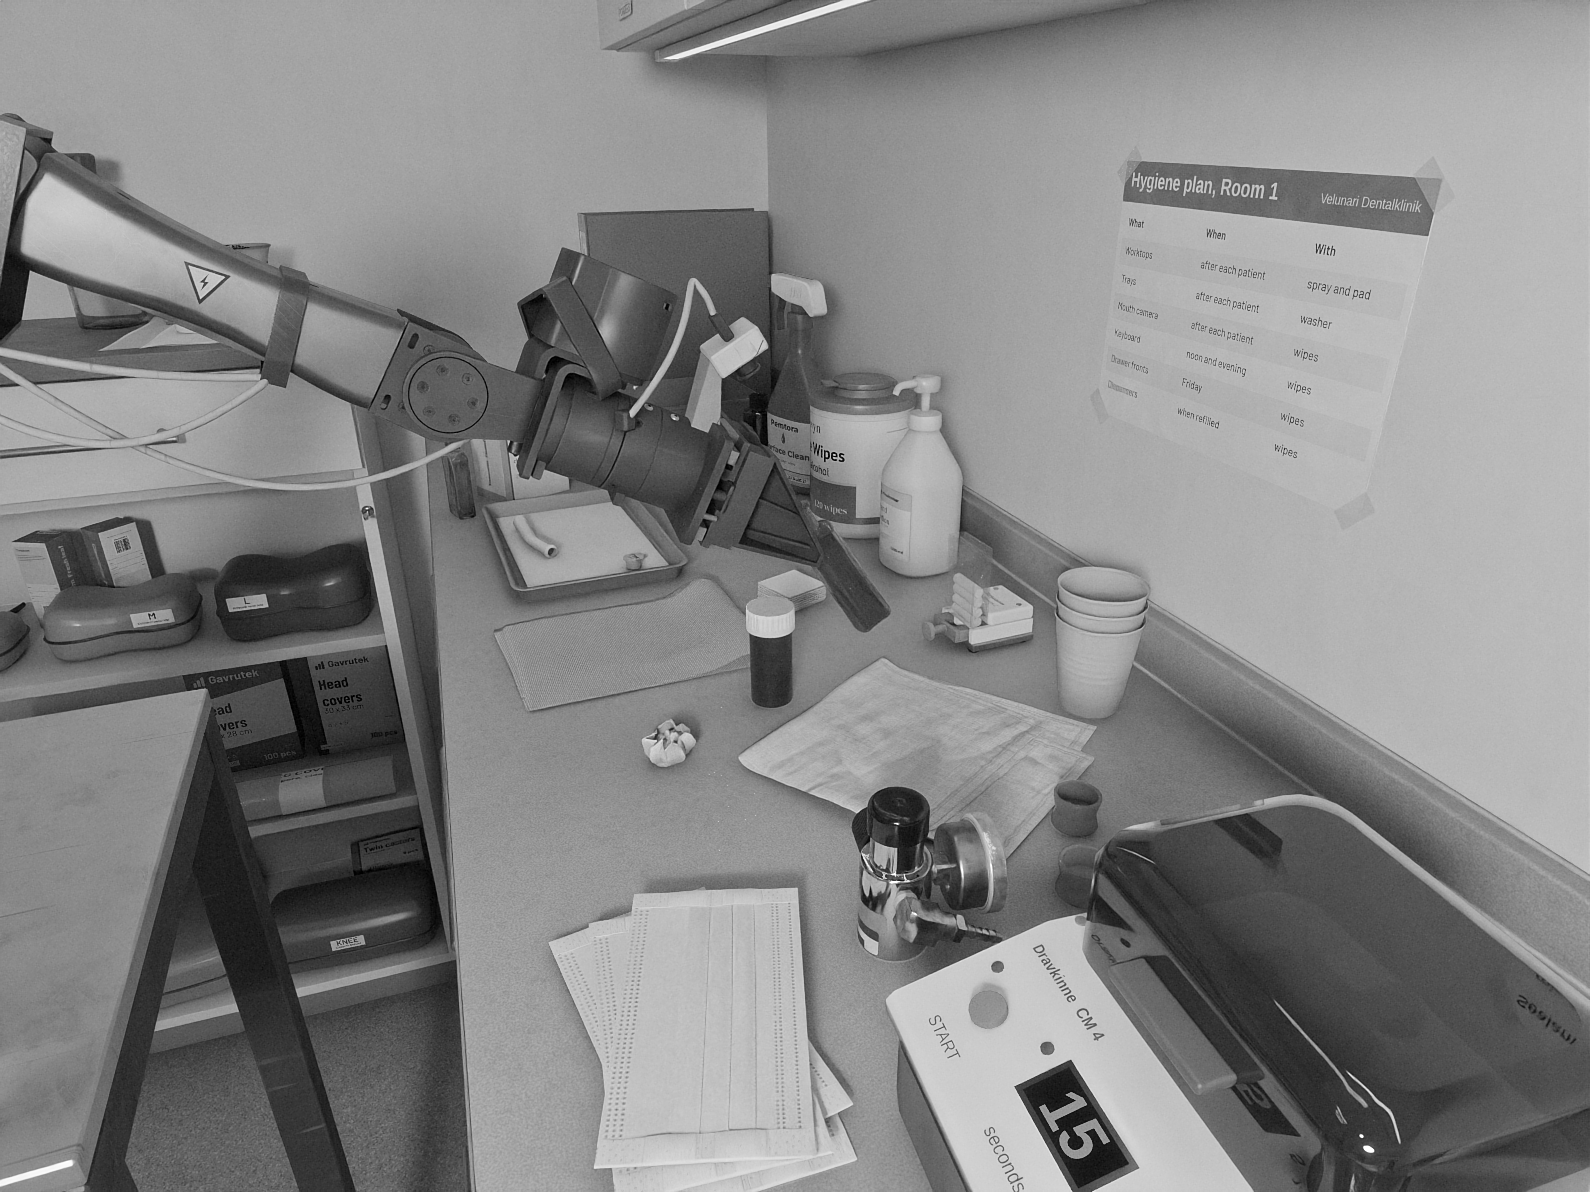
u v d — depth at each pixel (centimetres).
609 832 67.1
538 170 155.2
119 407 118.3
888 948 56.0
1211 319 76.1
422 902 165.9
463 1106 150.1
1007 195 100.3
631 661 88.2
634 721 79.9
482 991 54.5
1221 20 71.0
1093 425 92.4
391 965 164.3
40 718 73.6
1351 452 65.9
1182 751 75.7
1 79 129.0
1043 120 92.7
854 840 66.3
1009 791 70.8
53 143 133.5
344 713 163.3
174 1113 148.7
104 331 130.3
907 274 123.8
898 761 73.9
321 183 146.0
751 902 58.3
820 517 116.9
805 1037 49.7
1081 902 60.1
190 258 48.3
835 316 148.0
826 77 138.3
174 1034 158.7
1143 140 80.5
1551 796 56.5
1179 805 69.6
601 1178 44.6
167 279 48.1
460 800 70.3
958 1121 39.8
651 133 158.6
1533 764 57.3
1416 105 58.2
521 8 145.9
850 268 140.2
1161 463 84.2
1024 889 61.9
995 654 90.1
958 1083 41.2
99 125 134.4
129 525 145.9
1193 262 77.0
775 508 67.6
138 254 47.3
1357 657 68.0
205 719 75.5
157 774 67.0
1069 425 96.0
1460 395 58.3
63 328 132.8
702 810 69.3
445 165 150.6
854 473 112.3
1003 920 59.4
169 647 139.5
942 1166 40.9
